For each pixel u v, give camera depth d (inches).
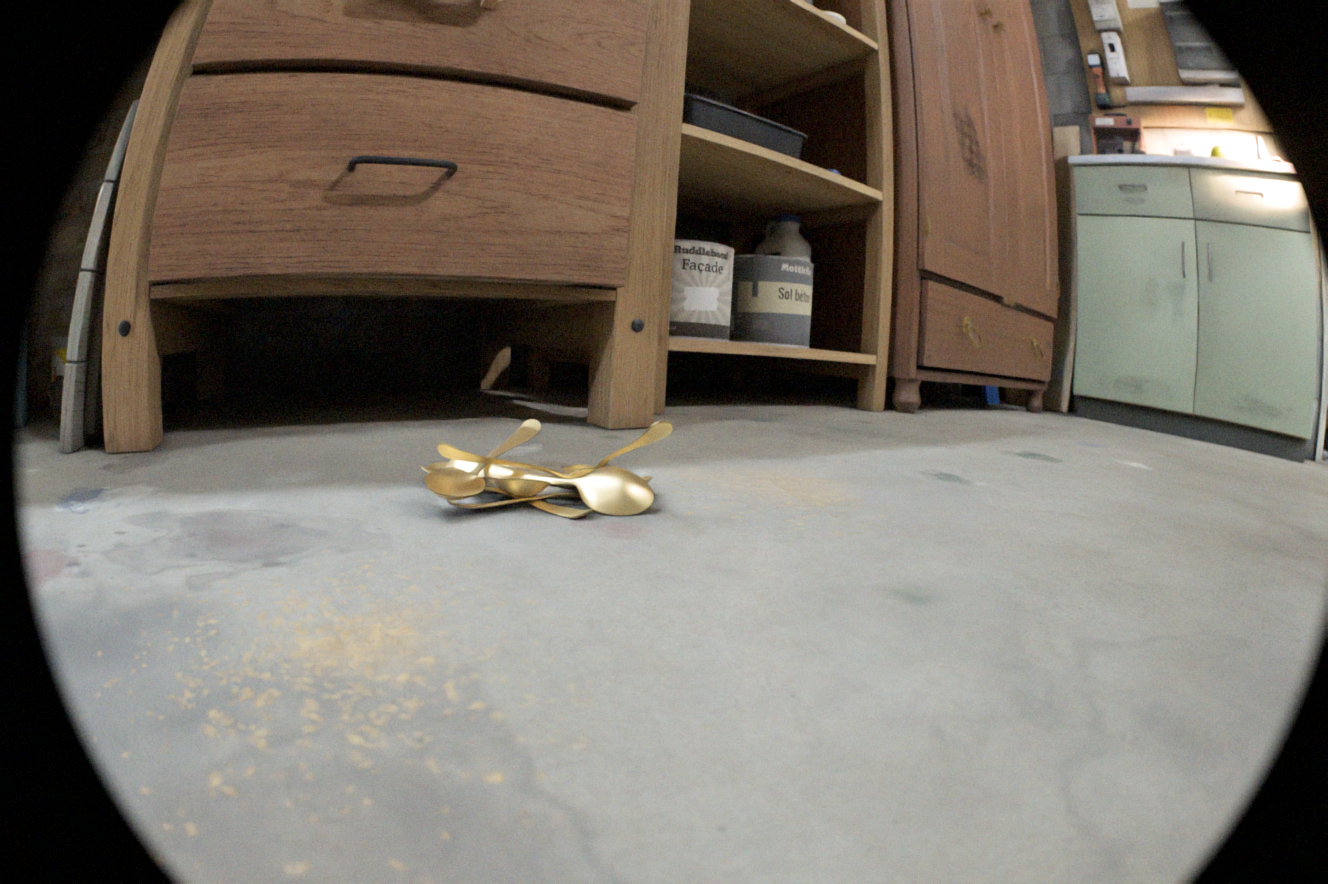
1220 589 8.98
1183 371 49.70
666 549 11.84
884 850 4.04
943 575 10.82
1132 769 4.41
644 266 26.79
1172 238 48.43
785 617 8.95
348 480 15.09
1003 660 7.34
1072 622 8.37
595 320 27.98
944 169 43.78
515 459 19.58
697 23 39.57
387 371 43.10
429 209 20.05
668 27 24.84
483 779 4.78
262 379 37.19
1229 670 5.80
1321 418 40.49
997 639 8.01
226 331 32.92
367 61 17.09
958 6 43.03
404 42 17.62
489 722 5.72
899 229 44.56
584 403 38.34
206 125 13.95
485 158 20.81
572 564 10.67
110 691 4.02
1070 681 6.53
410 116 18.69
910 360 44.98
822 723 6.11
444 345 45.46
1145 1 48.65
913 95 41.19
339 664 6.26
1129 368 55.86
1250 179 37.22
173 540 8.81
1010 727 5.70
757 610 9.18
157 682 4.61
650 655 7.59
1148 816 3.60
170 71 12.65
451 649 7.16
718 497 16.24
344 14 15.79
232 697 4.94
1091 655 7.16
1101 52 59.15
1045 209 56.83
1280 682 4.97
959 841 4.01
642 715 6.19
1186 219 46.71
